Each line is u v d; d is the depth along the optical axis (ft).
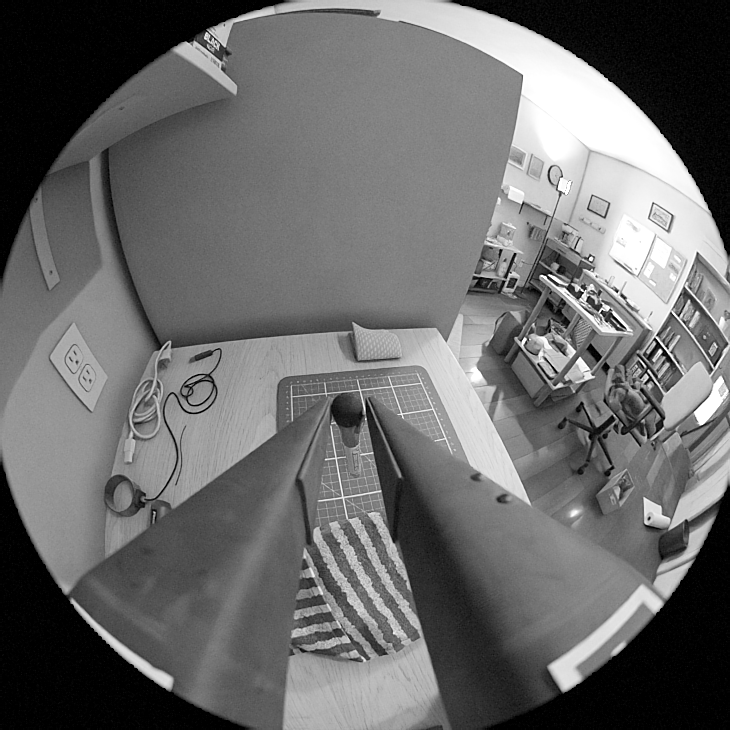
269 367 1.209
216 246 0.971
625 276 4.972
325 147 0.757
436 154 0.846
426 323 1.709
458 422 1.104
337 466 0.891
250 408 1.026
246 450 0.886
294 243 1.091
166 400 0.959
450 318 1.719
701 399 0.981
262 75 0.380
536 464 3.476
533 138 4.190
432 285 1.470
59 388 0.396
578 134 3.305
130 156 0.395
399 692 0.263
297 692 0.231
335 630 0.423
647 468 3.178
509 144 0.776
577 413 4.402
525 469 3.409
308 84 0.483
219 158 0.649
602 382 5.416
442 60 0.395
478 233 1.227
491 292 7.908
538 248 7.878
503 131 0.715
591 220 5.681
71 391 0.476
